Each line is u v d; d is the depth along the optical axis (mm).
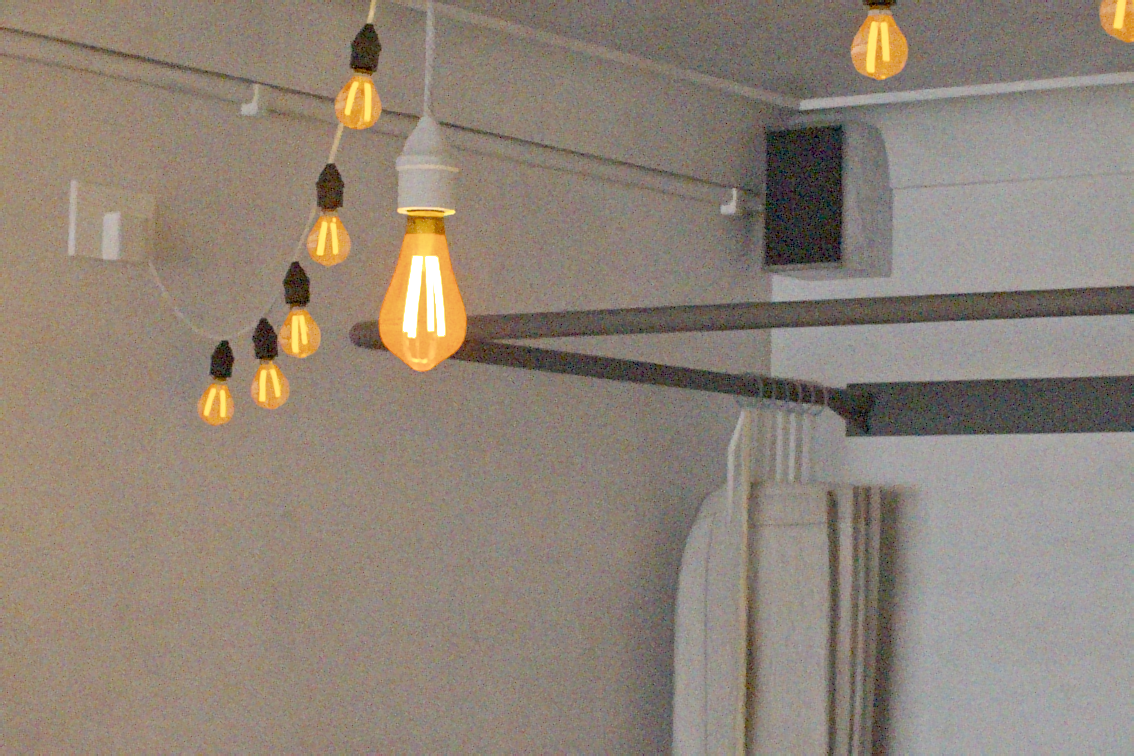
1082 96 3809
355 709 3438
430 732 3543
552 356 3471
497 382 3657
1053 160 3886
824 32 3530
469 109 3605
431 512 3553
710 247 4023
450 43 3519
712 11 3423
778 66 3759
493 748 3636
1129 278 3825
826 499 3803
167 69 3189
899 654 3985
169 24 3198
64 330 3092
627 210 3876
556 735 3735
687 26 3516
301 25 3342
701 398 3999
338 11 3356
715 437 4023
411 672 3518
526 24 3527
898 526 3999
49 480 3071
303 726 3368
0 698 3010
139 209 3169
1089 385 3843
